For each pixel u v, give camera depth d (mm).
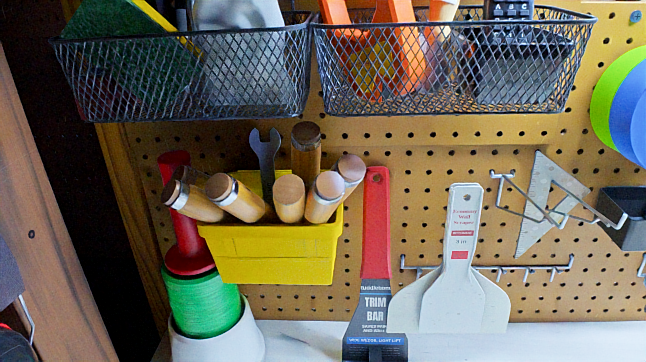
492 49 322
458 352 557
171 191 375
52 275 380
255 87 341
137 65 336
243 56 326
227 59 340
